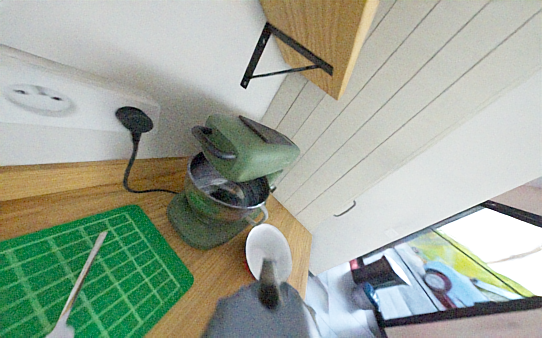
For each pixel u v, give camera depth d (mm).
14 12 117
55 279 160
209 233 285
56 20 132
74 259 178
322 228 1236
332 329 1160
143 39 182
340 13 156
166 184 343
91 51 159
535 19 259
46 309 144
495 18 277
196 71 257
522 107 624
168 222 282
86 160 228
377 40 359
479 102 313
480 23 286
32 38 130
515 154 666
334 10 158
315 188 542
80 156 218
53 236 181
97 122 177
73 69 155
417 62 338
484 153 708
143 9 165
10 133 157
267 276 102
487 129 683
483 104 317
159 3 171
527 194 1382
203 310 218
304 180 554
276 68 420
